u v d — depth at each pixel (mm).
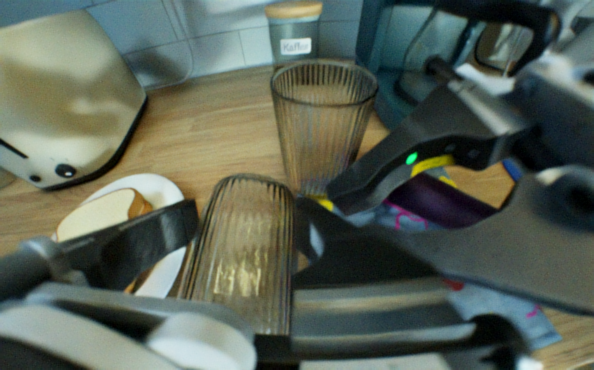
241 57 432
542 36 118
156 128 323
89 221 157
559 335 114
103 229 78
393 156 83
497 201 192
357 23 388
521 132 57
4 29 139
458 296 141
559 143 53
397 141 85
